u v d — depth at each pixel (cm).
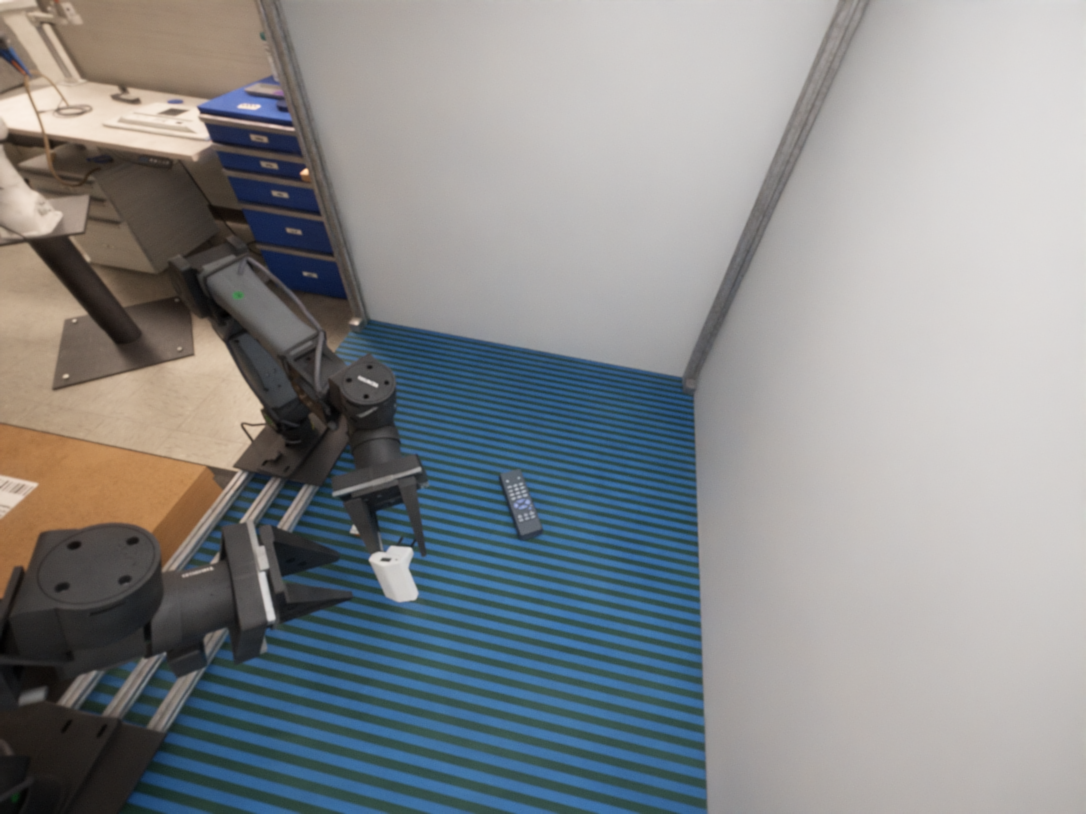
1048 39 31.7
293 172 198.7
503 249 101.4
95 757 58.2
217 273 58.0
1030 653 25.3
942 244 38.1
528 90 77.9
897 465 38.4
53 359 206.6
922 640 32.5
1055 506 25.5
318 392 53.4
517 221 95.9
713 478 86.4
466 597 78.0
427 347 119.5
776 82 70.7
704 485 91.2
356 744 63.8
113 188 220.6
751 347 79.5
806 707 44.4
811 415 54.3
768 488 62.1
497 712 67.4
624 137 80.4
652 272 98.5
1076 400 25.4
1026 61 33.2
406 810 59.6
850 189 55.4
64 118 207.0
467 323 119.6
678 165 82.0
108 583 28.6
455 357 117.7
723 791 58.2
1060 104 29.9
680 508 92.7
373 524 54.2
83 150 228.9
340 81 82.6
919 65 46.2
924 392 36.9
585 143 82.3
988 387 31.2
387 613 75.4
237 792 59.6
